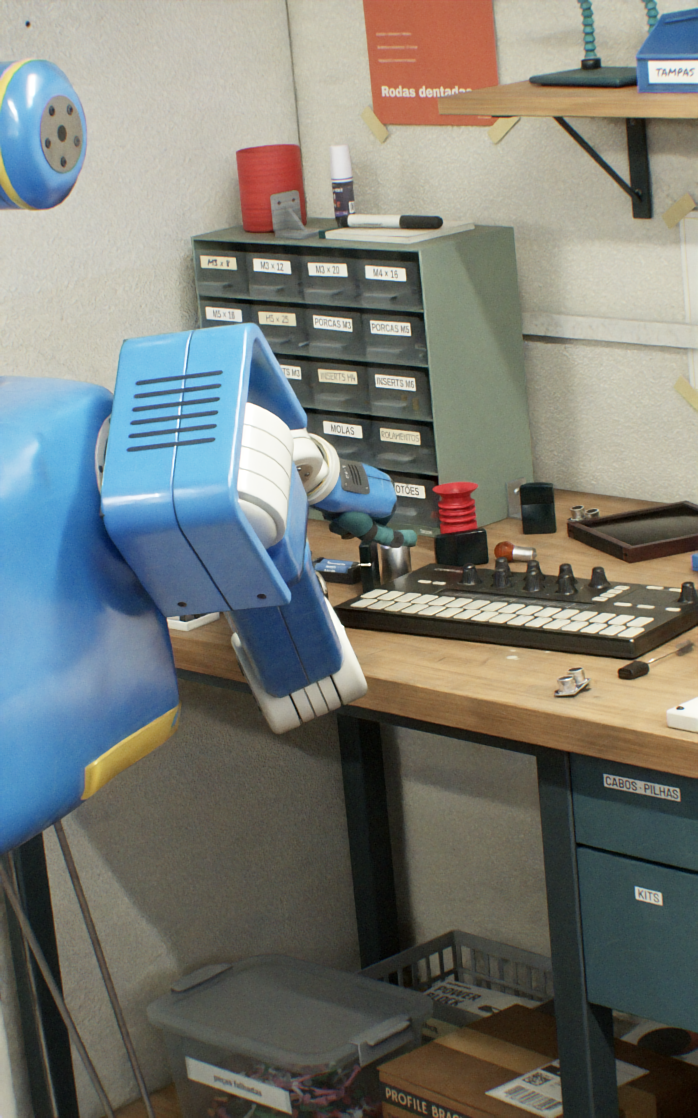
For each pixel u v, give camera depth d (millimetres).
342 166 3389
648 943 2648
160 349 2164
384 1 3468
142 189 3461
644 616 2819
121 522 2104
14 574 2072
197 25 3492
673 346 3261
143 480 2101
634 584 2935
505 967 3728
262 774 3711
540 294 3408
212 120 3526
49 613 2114
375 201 3566
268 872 3738
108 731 2190
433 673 2770
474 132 3421
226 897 3690
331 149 3389
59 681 2120
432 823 3762
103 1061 3574
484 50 3372
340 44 3544
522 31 3329
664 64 2916
